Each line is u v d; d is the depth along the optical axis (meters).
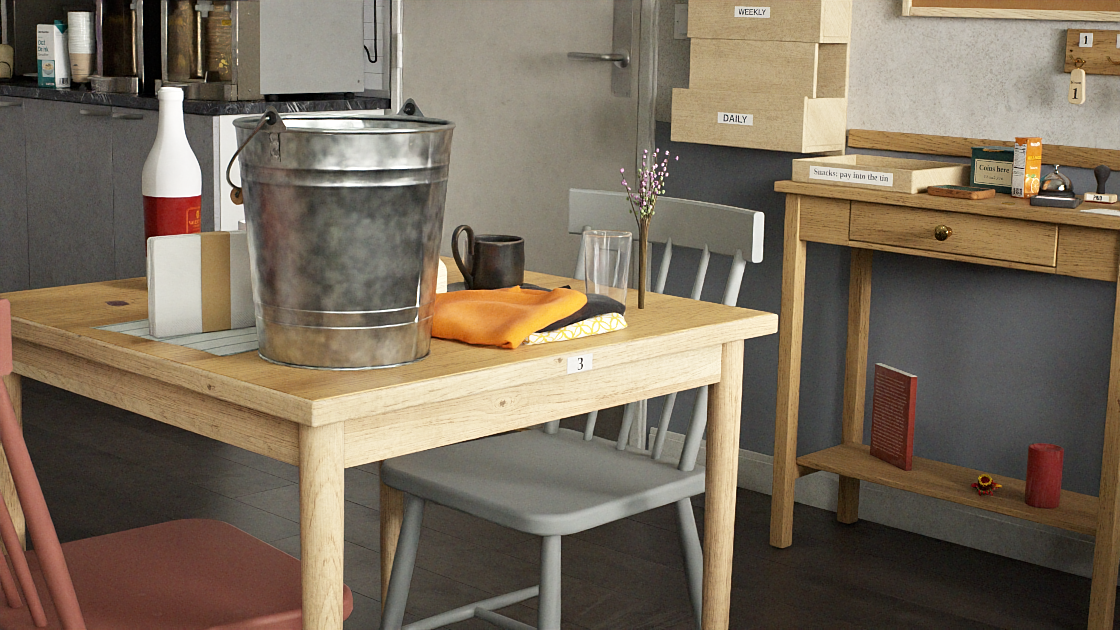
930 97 3.605
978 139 3.526
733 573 3.446
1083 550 3.459
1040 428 3.510
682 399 4.191
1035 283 3.481
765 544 3.641
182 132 2.313
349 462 1.799
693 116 3.849
